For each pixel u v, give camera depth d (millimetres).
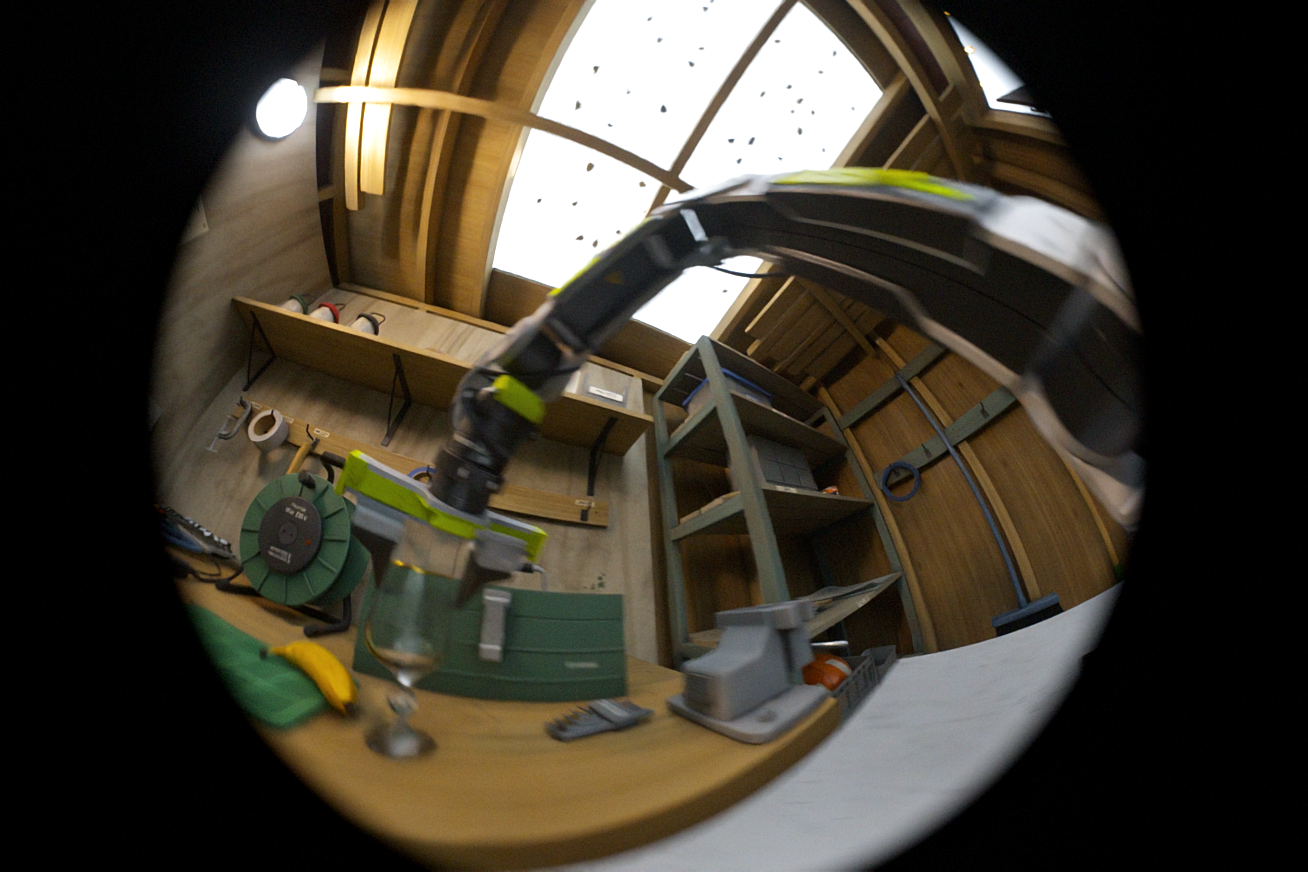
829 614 493
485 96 443
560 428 808
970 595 488
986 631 361
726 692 174
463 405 169
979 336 57
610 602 353
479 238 851
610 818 53
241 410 251
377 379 565
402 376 568
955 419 758
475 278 899
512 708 190
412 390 619
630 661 470
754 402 860
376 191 461
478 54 296
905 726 53
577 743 138
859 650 804
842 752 59
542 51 362
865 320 1051
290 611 158
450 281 954
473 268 939
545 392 239
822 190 85
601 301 248
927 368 918
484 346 941
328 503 268
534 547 222
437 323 877
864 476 1077
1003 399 522
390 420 588
